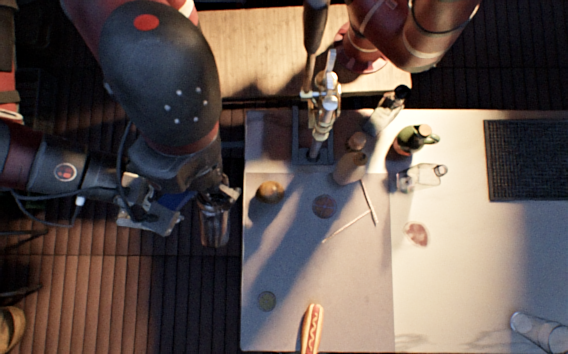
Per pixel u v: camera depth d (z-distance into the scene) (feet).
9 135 1.234
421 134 2.709
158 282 6.035
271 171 3.230
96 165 1.438
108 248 6.126
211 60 0.874
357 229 3.144
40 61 6.635
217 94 0.958
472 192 3.182
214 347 5.876
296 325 3.034
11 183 1.284
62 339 5.921
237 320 5.933
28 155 1.271
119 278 6.054
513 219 3.144
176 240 6.133
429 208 3.166
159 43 0.753
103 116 6.468
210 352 5.866
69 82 6.568
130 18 0.773
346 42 3.413
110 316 5.967
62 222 6.200
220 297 5.989
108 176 1.463
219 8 6.745
